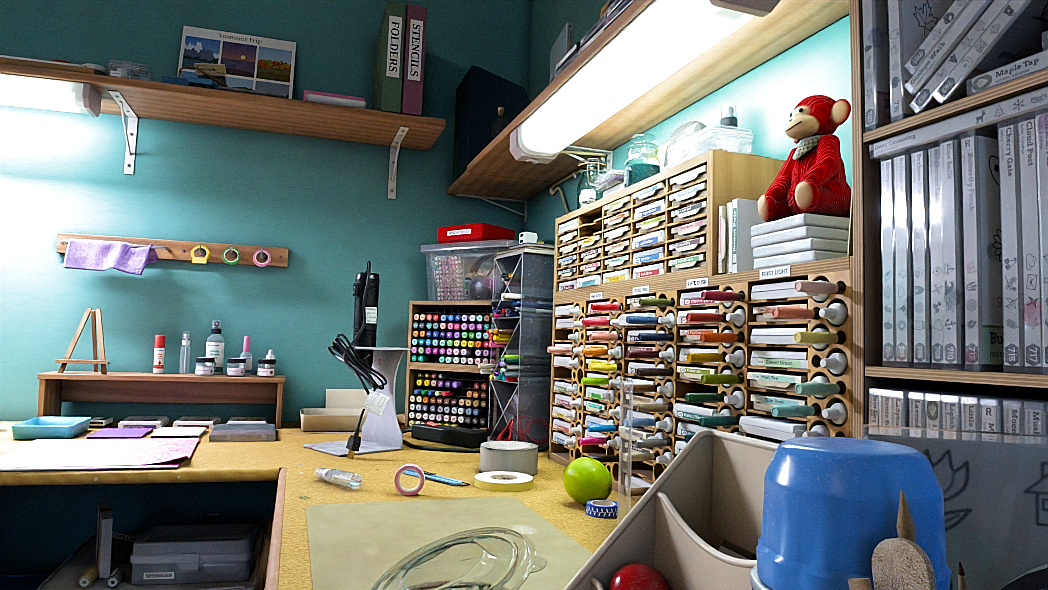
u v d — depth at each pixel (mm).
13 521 1542
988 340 496
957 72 517
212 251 1709
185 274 1699
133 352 1649
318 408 1731
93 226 1635
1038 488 345
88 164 1638
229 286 1732
